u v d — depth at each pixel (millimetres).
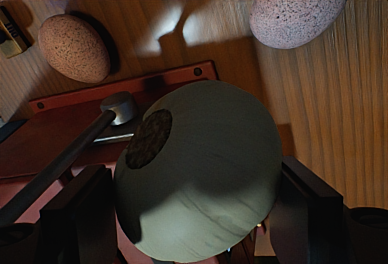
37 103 455
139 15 364
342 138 389
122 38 383
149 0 353
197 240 88
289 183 92
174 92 110
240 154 87
